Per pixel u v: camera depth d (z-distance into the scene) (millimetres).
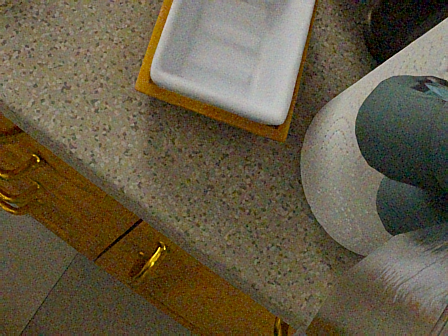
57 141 389
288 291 411
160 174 402
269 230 415
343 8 466
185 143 411
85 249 1065
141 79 372
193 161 410
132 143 401
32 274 1230
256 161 422
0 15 393
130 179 396
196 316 963
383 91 89
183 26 386
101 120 398
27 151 675
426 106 81
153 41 379
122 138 400
